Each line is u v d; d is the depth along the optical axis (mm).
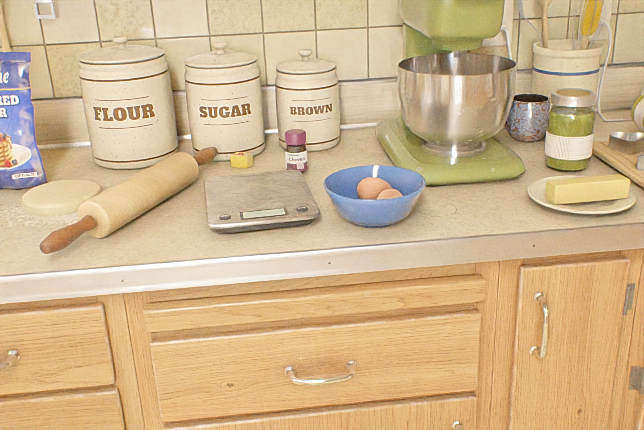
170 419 1108
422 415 1162
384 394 1138
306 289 1067
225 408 1112
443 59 1346
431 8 1155
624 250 1108
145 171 1173
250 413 1141
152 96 1339
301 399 1123
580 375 1169
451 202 1159
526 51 1579
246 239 1054
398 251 1023
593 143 1357
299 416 1136
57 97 1499
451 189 1213
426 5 1175
